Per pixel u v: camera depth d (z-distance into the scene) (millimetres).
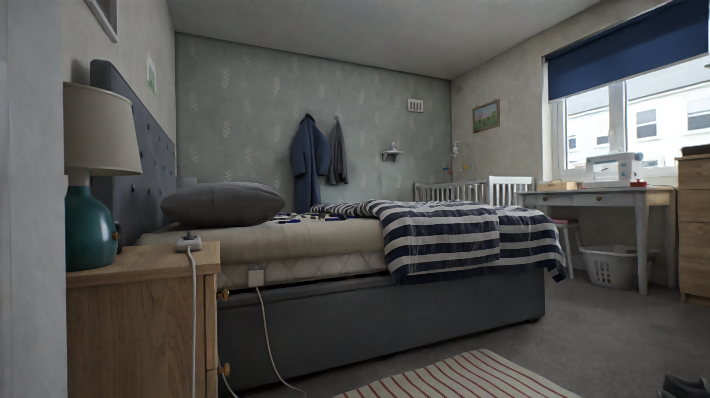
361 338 1243
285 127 3485
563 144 3157
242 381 1062
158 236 1013
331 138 3629
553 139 3244
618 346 1390
